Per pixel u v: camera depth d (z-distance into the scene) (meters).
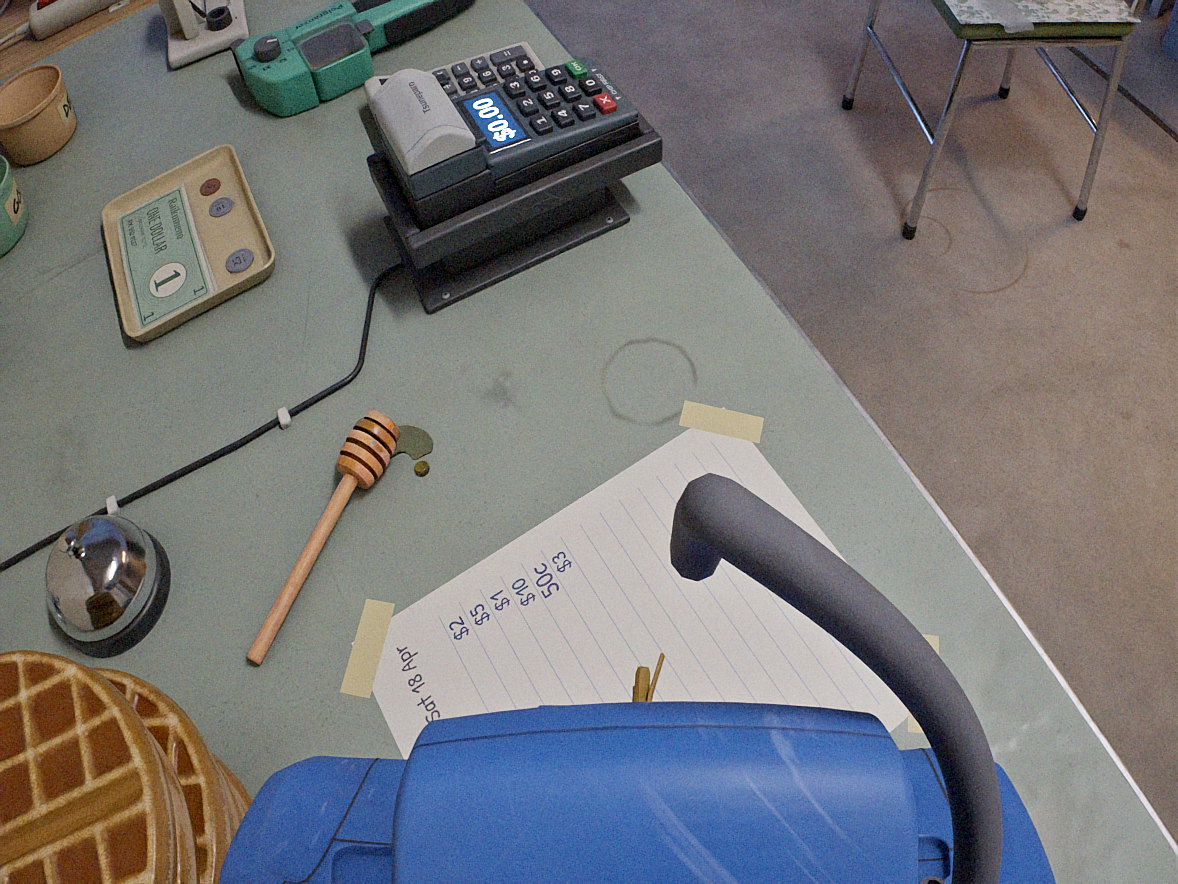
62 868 0.297
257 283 0.655
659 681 0.484
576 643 0.498
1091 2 1.397
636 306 0.628
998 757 0.452
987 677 0.476
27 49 0.929
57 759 0.320
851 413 0.574
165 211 0.701
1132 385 1.514
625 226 0.672
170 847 0.309
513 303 0.634
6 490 0.567
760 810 0.094
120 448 0.582
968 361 1.554
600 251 0.658
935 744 0.105
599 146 0.621
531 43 0.809
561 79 0.631
